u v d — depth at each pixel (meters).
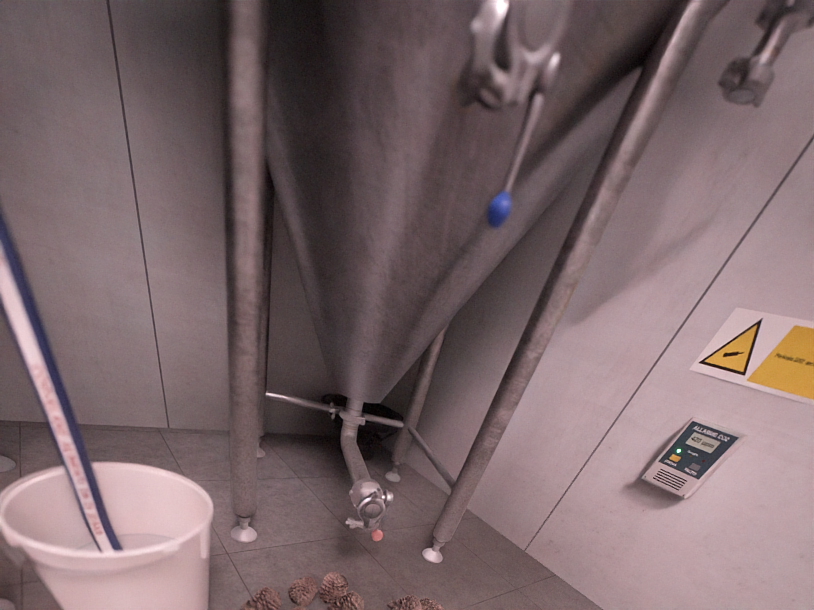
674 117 0.769
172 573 0.513
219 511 0.999
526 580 1.144
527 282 1.082
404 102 0.478
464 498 0.932
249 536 0.922
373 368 0.851
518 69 0.351
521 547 1.310
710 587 0.905
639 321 0.894
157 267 1.029
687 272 0.808
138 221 0.951
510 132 0.507
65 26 0.727
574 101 0.498
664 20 0.461
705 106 0.732
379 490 0.809
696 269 0.795
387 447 1.781
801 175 0.661
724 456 0.800
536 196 0.613
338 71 0.473
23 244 0.879
